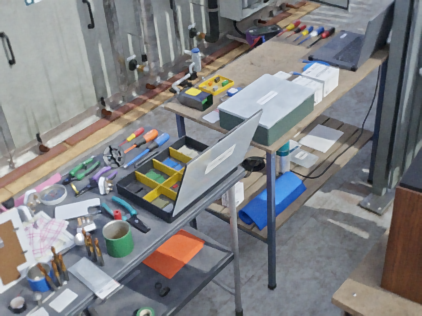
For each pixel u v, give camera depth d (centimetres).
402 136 258.4
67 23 319.4
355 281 138.3
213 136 341.8
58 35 317.5
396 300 132.7
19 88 309.8
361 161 310.0
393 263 129.6
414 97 253.8
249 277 248.6
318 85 211.4
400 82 246.1
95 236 167.7
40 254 161.7
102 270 156.2
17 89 309.1
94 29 335.6
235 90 224.7
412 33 226.4
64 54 325.1
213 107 219.0
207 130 347.8
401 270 129.2
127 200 180.2
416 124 268.5
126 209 176.6
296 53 251.3
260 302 237.0
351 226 269.4
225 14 417.8
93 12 330.8
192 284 201.3
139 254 160.2
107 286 150.4
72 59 330.8
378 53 244.9
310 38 262.8
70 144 343.6
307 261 253.5
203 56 426.0
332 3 417.2
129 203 178.9
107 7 337.5
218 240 268.9
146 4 326.7
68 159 332.2
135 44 365.4
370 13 474.0
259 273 250.0
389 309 130.8
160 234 166.1
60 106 335.8
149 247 162.5
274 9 481.1
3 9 286.7
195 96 216.4
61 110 337.4
